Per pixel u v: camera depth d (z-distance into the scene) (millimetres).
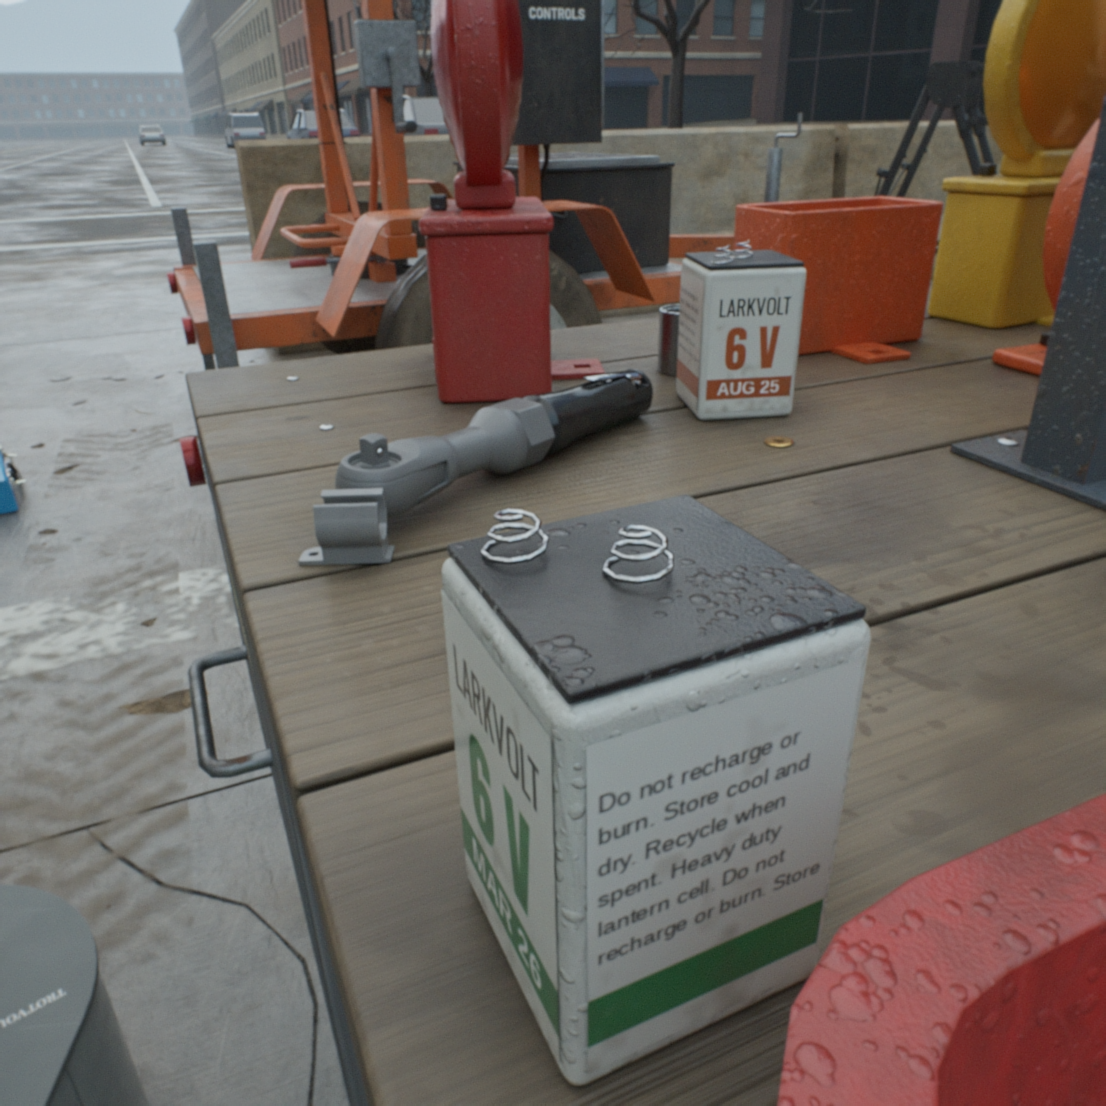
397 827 251
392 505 422
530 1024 195
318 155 3576
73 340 3962
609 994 170
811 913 190
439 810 257
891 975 104
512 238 584
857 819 250
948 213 827
